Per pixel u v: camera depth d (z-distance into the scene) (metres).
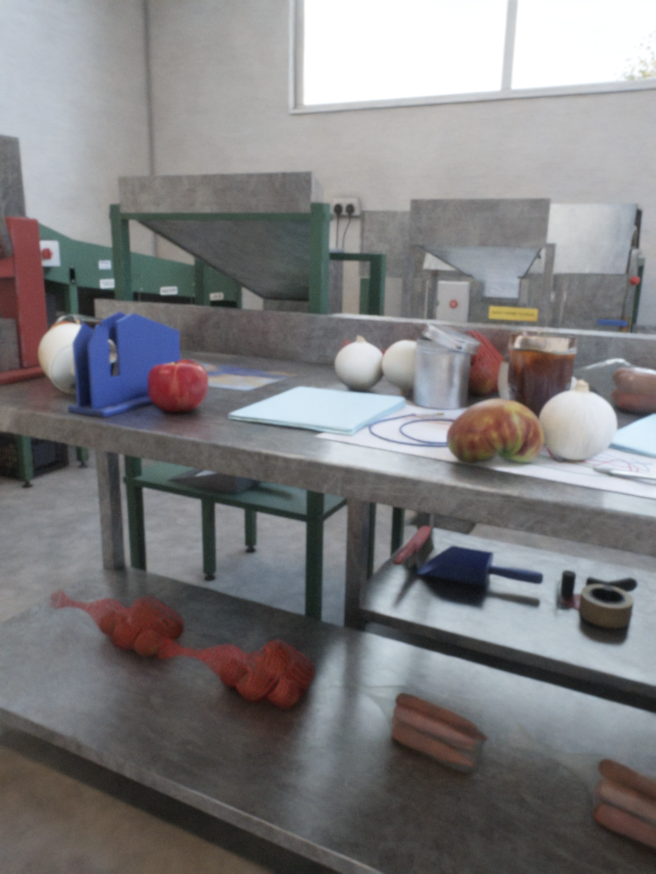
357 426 0.899
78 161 3.877
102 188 4.060
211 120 4.142
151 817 1.291
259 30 3.881
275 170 4.029
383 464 0.774
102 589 1.658
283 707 1.249
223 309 1.501
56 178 3.760
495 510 0.705
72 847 1.223
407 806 1.034
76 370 0.951
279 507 1.627
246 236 1.608
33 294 1.222
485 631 1.514
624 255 2.695
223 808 1.032
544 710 1.258
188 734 1.175
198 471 1.848
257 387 1.177
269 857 1.212
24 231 1.188
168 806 1.317
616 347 1.167
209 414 0.983
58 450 3.221
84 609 1.483
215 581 2.200
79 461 3.264
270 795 1.049
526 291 1.640
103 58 3.937
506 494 0.696
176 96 4.212
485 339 1.262
